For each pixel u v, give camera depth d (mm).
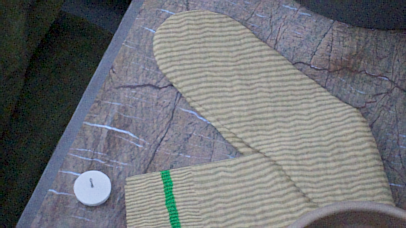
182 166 569
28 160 1092
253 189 553
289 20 631
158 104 592
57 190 558
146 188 552
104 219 549
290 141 569
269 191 552
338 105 583
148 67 607
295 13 634
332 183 550
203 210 546
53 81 1133
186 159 572
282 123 579
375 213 455
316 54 617
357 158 556
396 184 568
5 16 903
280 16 632
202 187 554
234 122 578
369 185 548
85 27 1249
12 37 918
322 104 586
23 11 926
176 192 552
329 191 547
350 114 573
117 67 606
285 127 577
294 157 559
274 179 555
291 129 576
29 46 996
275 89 592
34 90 1110
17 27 920
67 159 569
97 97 593
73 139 579
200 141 579
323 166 556
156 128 583
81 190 549
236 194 552
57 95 1134
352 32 627
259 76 597
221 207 548
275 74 598
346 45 621
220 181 556
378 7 596
